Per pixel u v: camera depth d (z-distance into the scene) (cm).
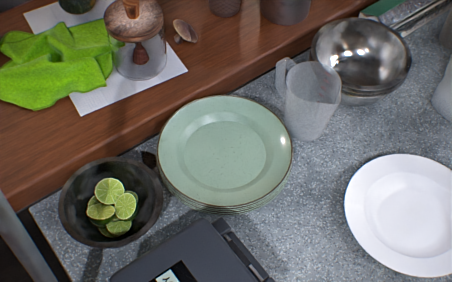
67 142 93.8
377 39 107.7
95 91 100.2
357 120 104.3
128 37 92.3
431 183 94.1
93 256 88.1
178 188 90.0
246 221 92.0
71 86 99.6
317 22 111.3
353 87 96.8
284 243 89.8
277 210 93.2
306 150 100.2
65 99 99.1
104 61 104.2
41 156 92.2
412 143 101.4
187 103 101.0
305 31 109.9
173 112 100.2
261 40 108.2
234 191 90.8
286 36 108.9
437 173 94.3
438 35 117.4
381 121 104.2
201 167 94.3
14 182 89.3
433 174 94.4
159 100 99.3
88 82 101.0
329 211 93.2
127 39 92.7
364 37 108.6
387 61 107.3
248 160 95.3
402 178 95.1
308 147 100.6
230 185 92.4
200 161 95.0
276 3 106.4
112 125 96.0
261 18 111.7
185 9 112.9
